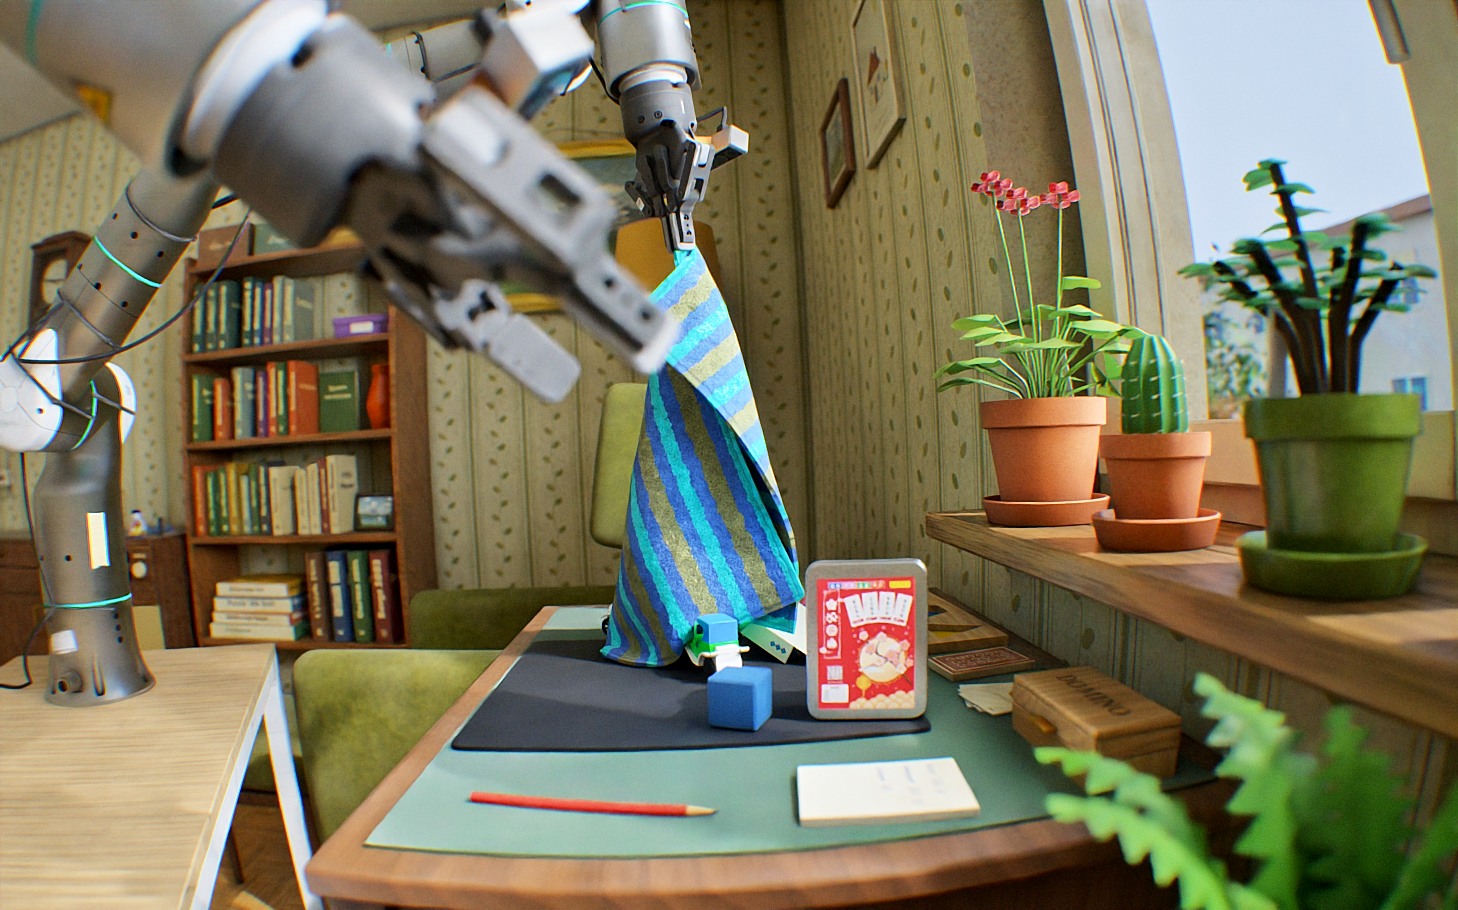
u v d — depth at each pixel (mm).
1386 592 272
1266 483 335
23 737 566
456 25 750
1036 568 565
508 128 201
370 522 2174
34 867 352
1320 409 289
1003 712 548
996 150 832
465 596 1766
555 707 622
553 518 2370
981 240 880
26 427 622
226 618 2122
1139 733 396
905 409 1286
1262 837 192
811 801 425
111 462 759
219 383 2105
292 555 2364
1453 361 309
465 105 194
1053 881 370
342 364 2347
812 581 569
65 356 645
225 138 197
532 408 2359
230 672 880
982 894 369
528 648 822
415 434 2230
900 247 1245
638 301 240
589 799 452
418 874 354
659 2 680
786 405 2367
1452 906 129
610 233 2334
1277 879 184
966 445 991
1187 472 475
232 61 190
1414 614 240
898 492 1357
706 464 725
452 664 1167
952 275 999
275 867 1462
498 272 231
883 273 1373
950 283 1010
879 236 1379
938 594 1037
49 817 424
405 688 1149
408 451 2166
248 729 733
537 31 231
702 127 2337
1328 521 296
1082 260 837
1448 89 272
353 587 2116
